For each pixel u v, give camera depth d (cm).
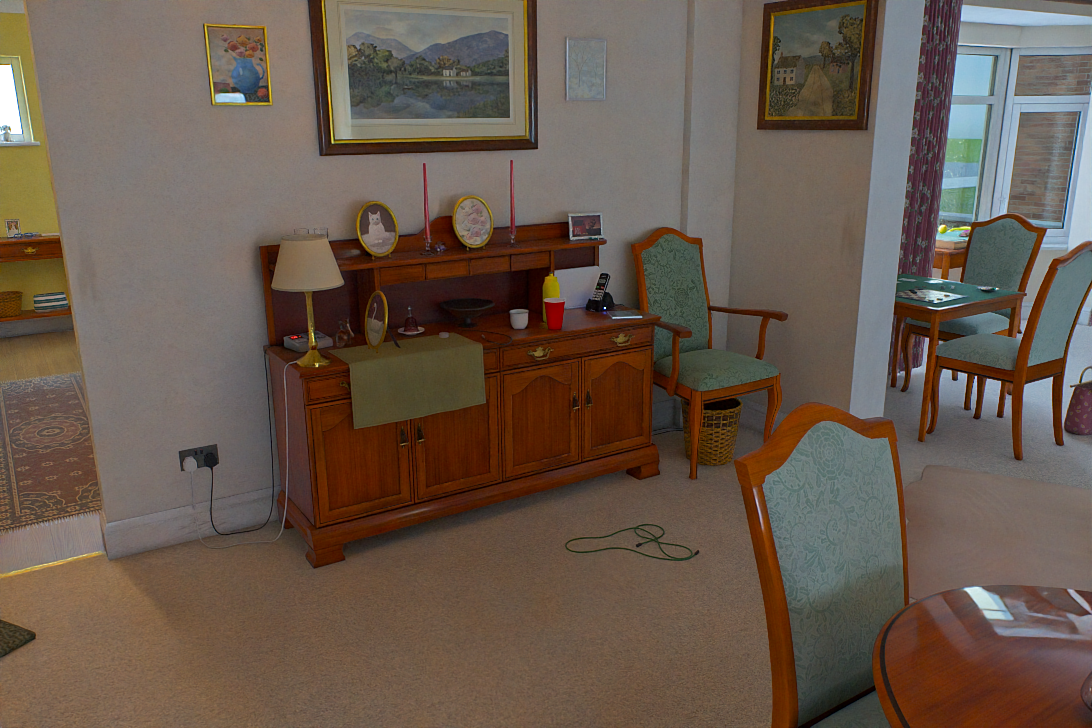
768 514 167.6
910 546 344.7
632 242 442.3
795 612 169.3
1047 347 428.0
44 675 270.0
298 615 301.4
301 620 298.4
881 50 377.2
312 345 322.4
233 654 279.7
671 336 436.1
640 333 395.0
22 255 664.9
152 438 340.8
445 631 291.1
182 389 342.6
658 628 291.7
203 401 347.9
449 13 363.8
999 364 430.1
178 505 351.9
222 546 350.9
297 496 348.5
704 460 426.3
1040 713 133.0
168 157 321.4
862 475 179.4
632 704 254.0
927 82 513.9
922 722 131.3
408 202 374.4
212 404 350.0
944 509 376.7
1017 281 510.6
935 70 516.1
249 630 292.8
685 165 445.9
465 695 258.7
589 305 408.2
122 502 340.3
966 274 536.1
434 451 353.0
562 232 411.8
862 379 420.3
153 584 322.5
